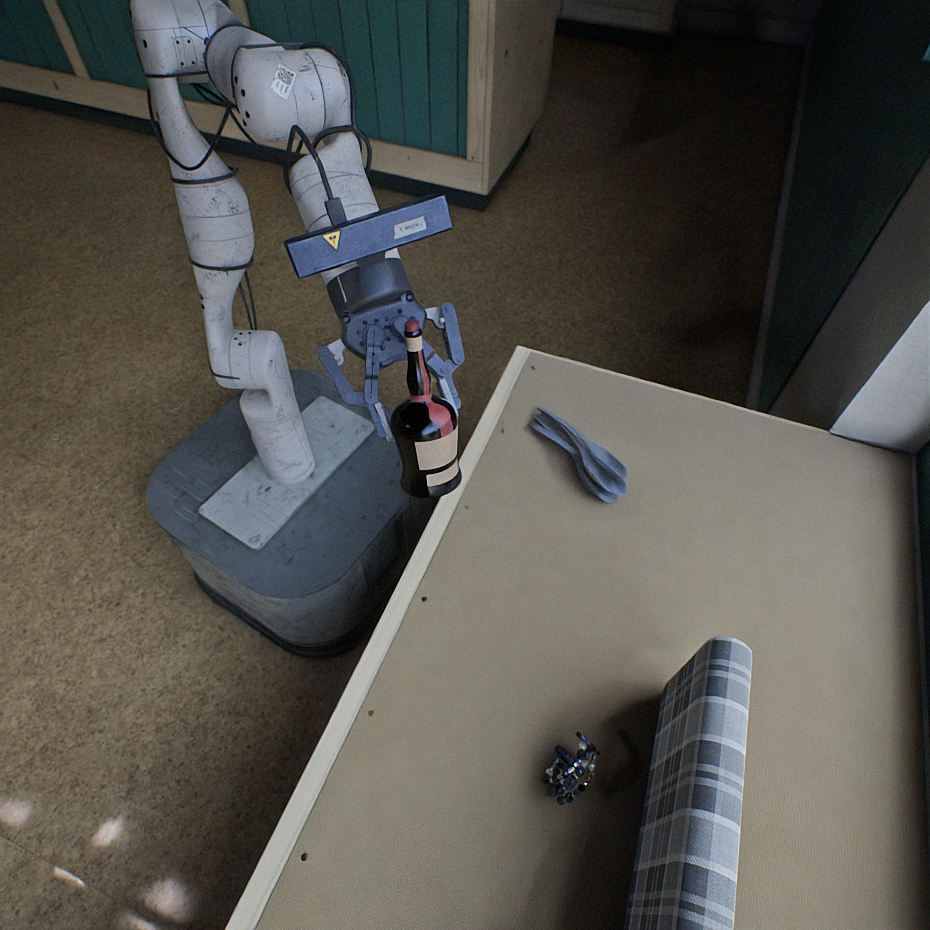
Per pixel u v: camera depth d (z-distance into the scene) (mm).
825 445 1006
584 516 922
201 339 1868
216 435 1266
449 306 582
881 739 740
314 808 692
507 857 666
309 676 1274
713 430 1023
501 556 881
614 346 1866
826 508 934
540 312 1956
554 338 1885
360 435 1256
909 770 720
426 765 719
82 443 1629
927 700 768
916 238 925
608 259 2122
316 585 1071
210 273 861
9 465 1584
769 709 759
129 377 1772
